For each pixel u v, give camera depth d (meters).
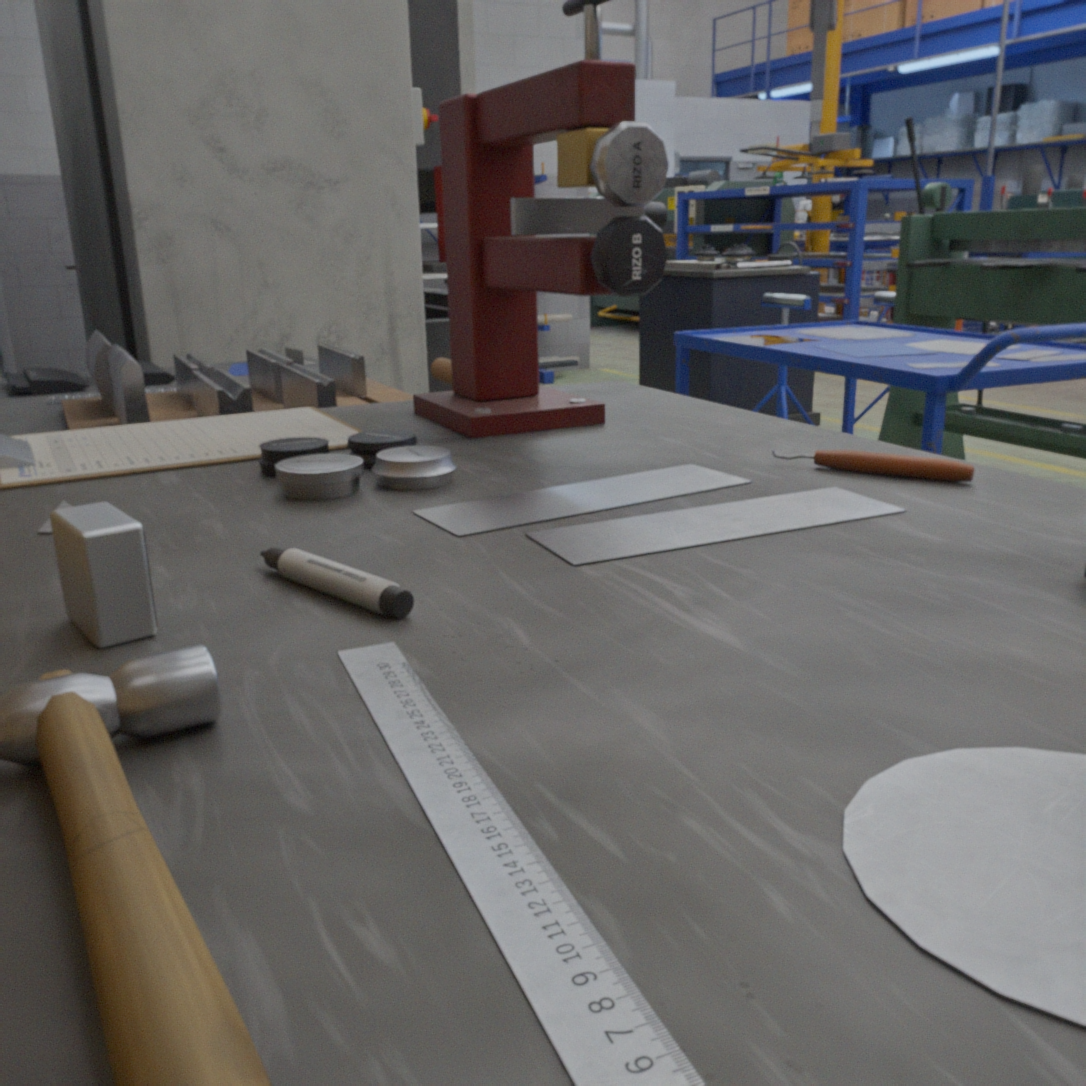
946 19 13.855
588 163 0.773
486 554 0.597
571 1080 0.227
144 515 0.697
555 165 7.663
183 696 0.377
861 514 0.656
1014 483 0.730
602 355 9.040
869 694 0.409
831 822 0.323
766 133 15.923
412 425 1.000
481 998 0.252
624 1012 0.245
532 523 0.657
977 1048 0.234
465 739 0.380
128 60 2.110
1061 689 0.410
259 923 0.281
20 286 6.323
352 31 2.286
